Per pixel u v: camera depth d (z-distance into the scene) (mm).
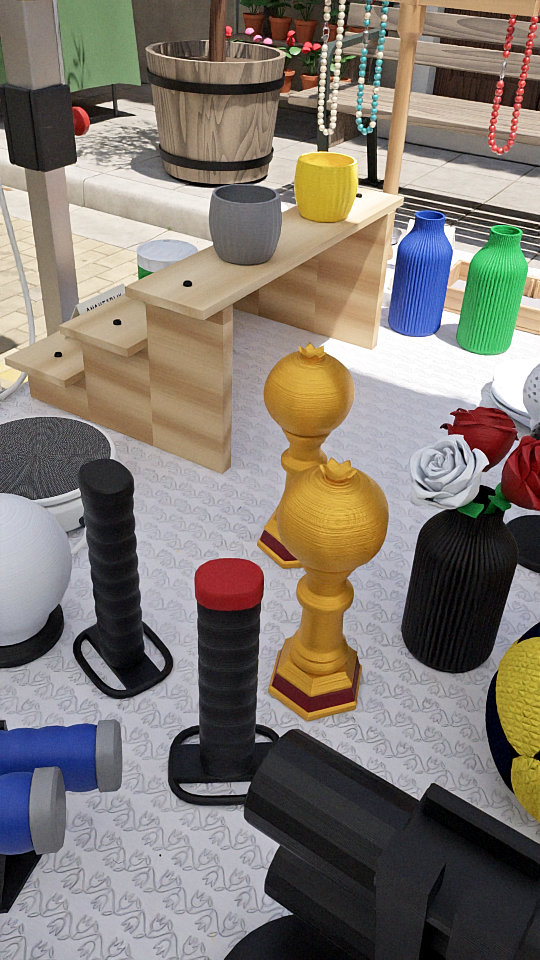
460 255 1314
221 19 3484
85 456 725
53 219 919
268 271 741
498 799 514
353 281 988
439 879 232
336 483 472
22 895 452
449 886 244
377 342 1041
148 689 572
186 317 715
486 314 992
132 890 457
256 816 330
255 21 4524
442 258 1001
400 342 1044
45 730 443
